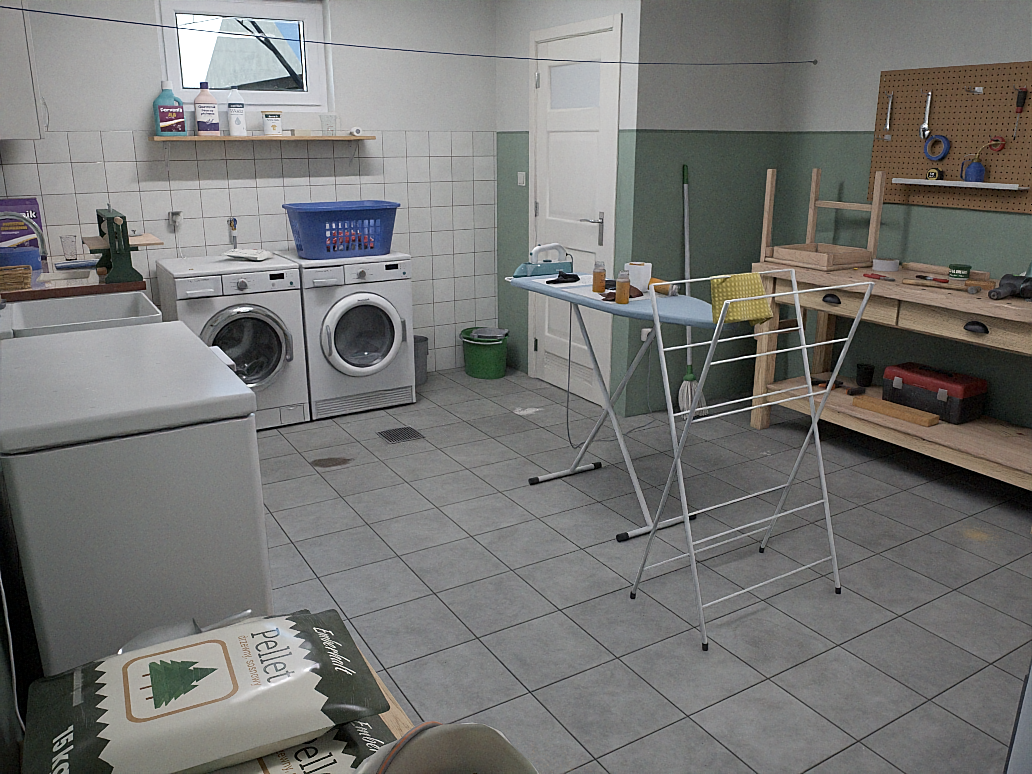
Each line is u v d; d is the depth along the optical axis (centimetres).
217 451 199.6
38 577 184.9
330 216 417.7
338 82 457.4
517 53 482.3
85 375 215.1
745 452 395.9
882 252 411.2
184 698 147.3
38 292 312.8
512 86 492.3
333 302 426.3
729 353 475.9
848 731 207.4
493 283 541.7
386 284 439.2
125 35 398.0
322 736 154.3
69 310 317.2
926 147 376.6
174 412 192.0
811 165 440.0
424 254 510.8
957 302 319.7
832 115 423.9
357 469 375.2
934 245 386.8
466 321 538.1
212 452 199.0
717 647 242.9
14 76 305.8
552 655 239.3
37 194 395.2
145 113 411.2
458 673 231.1
